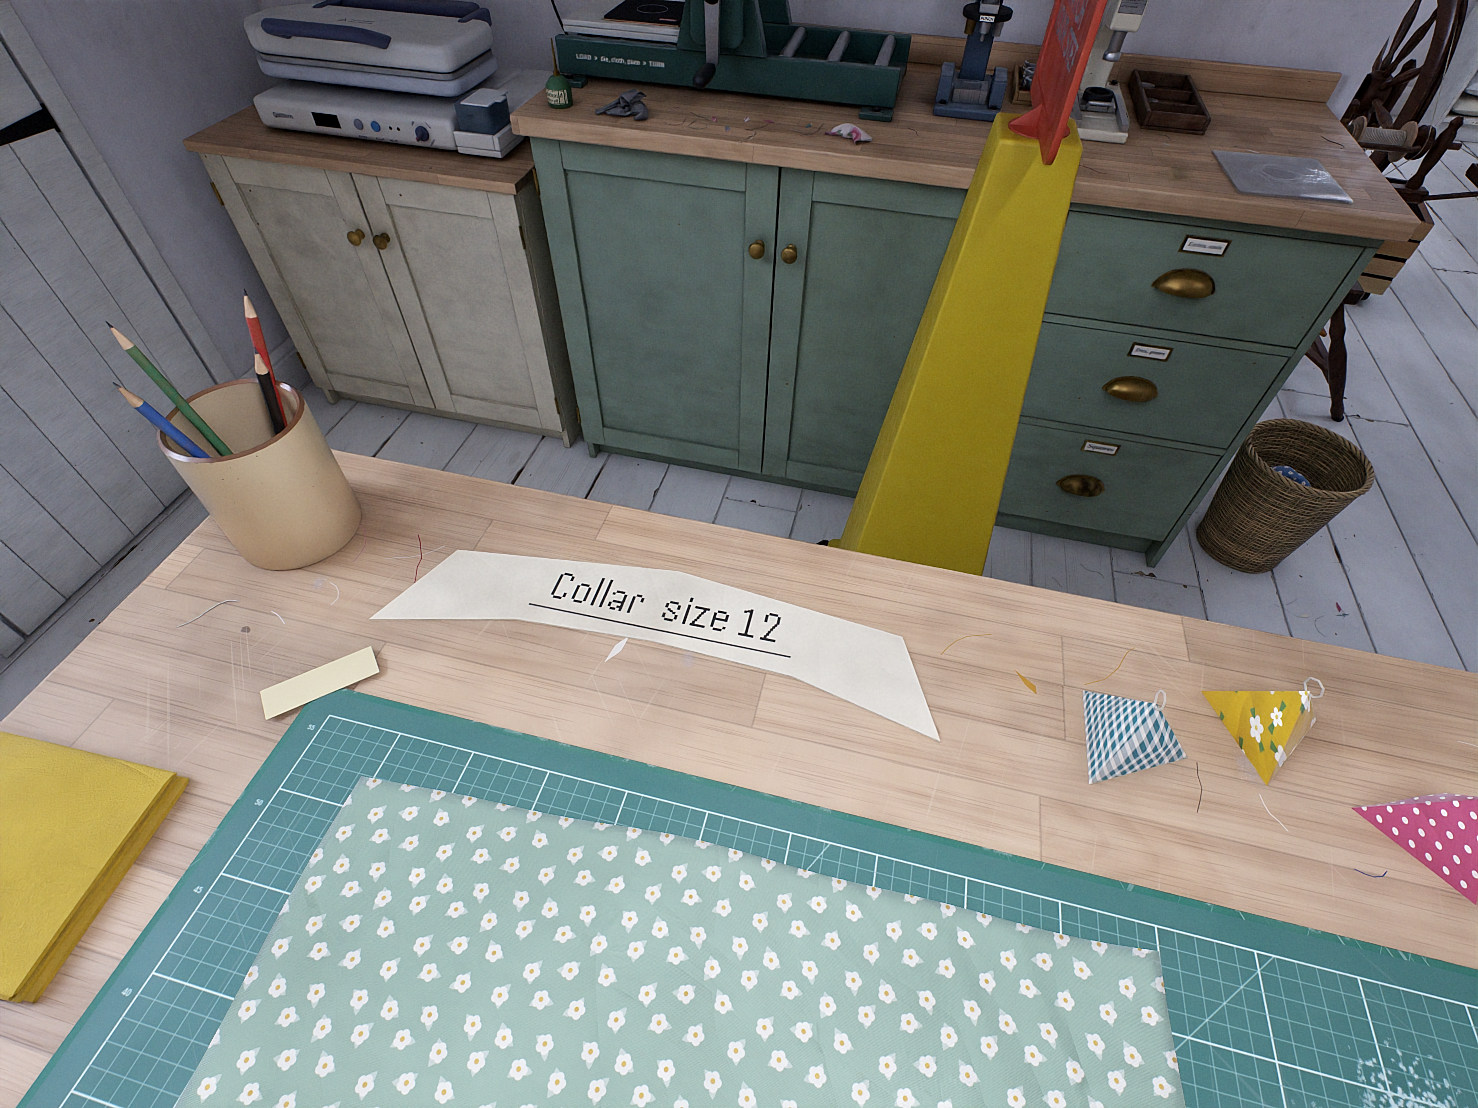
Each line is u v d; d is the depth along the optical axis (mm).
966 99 1353
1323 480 1705
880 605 536
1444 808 410
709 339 1617
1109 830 430
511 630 515
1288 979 378
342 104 1534
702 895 399
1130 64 1479
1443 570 1796
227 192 1655
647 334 1647
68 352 1549
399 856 409
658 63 1386
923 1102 341
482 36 1552
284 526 516
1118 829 431
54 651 1568
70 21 1449
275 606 525
